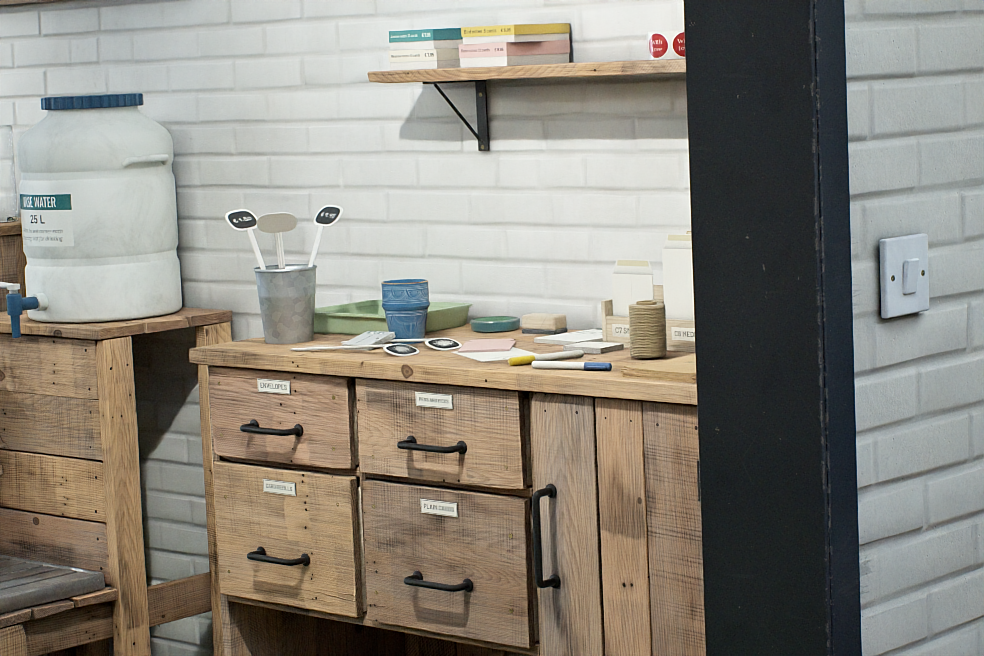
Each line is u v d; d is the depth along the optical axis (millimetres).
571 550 3674
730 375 2627
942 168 2724
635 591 3599
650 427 3542
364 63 4519
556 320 4160
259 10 4694
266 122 4722
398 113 4473
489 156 4337
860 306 2615
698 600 3519
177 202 4923
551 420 3671
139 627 4683
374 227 4549
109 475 4623
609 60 4122
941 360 2743
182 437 4999
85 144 4645
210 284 4888
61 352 4686
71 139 4649
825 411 2559
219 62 4792
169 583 4775
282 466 4121
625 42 4097
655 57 3889
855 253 2605
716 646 2683
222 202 4831
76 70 5094
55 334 4672
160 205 4734
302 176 4667
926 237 2682
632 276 3921
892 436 2671
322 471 4056
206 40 4808
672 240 3865
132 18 4951
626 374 3584
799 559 2593
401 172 4486
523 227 4301
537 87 4237
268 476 4119
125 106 4723
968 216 2766
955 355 2765
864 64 2597
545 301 4284
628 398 3547
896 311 2645
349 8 4529
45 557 4795
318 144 4626
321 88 4608
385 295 4108
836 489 2577
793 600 2604
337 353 4027
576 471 3649
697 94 2614
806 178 2531
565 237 4234
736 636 2662
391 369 3871
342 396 3980
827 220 2542
